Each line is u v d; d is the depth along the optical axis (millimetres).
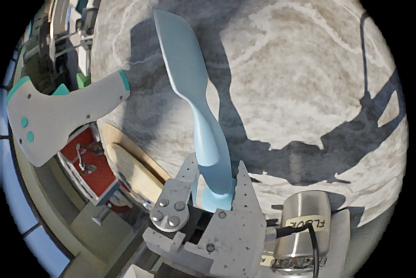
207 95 100
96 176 1465
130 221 2196
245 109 92
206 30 68
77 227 1326
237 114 98
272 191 130
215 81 90
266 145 101
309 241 58
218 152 87
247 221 56
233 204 74
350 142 55
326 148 72
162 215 58
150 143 191
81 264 600
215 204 114
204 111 80
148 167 249
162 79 109
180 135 145
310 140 77
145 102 139
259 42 59
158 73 107
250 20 53
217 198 117
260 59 66
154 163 226
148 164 241
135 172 291
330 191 87
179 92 62
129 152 253
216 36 68
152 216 57
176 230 56
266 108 83
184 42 61
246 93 84
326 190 90
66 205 2269
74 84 2965
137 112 159
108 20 84
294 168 99
